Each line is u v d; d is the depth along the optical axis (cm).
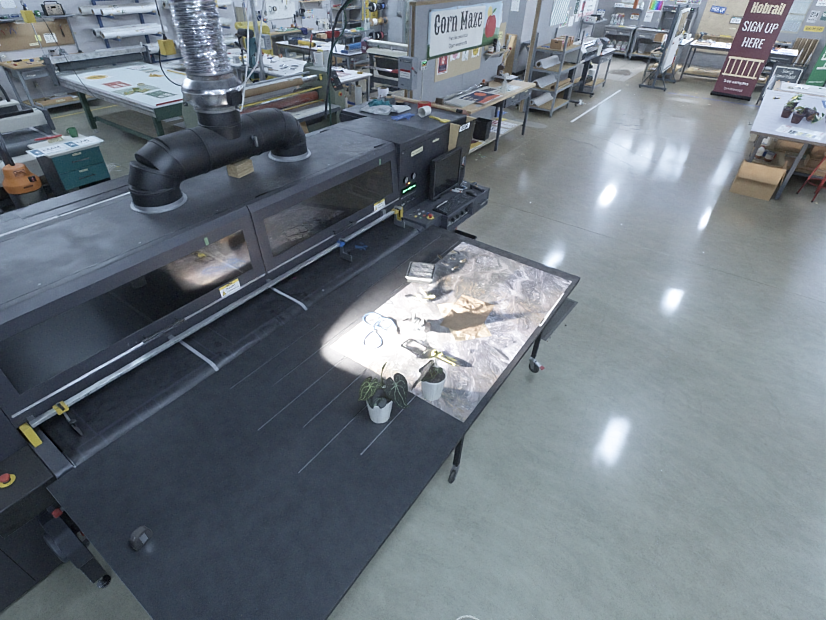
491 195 645.3
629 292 466.4
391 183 364.4
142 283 304.1
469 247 350.6
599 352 394.8
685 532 272.7
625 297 459.4
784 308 450.8
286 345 260.0
